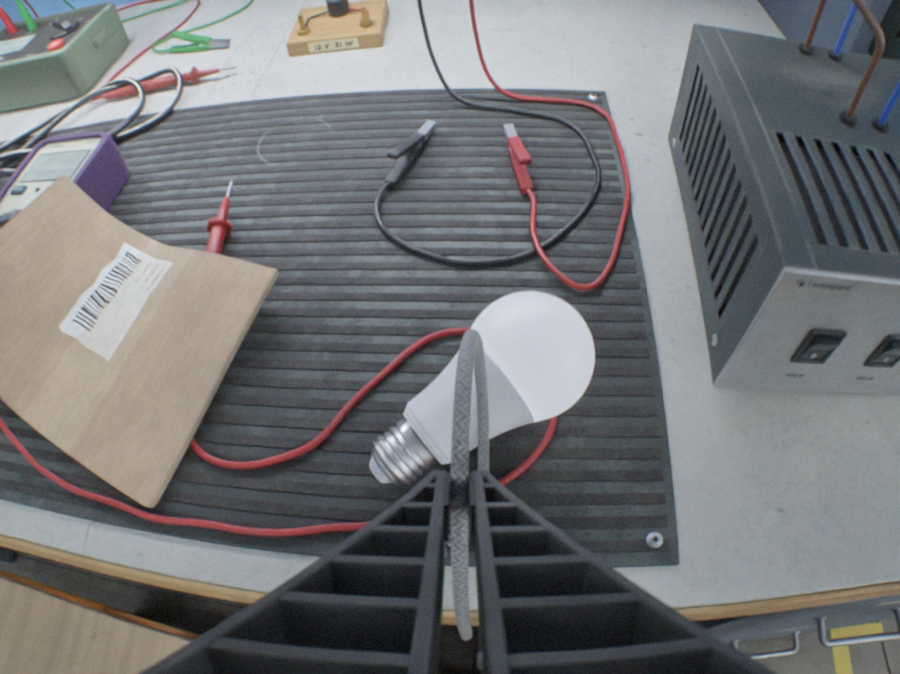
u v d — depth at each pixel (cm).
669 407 28.8
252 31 54.5
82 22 50.7
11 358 28.8
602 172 38.3
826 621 60.8
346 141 41.7
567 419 28.5
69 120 49.1
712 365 28.4
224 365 29.7
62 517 26.7
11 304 29.5
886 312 21.2
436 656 8.5
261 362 31.3
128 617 84.8
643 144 40.3
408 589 9.8
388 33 51.4
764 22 52.2
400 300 33.1
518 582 9.7
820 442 26.8
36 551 26.1
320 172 39.9
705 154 30.3
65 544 25.8
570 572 9.7
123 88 48.8
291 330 32.4
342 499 26.9
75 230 34.2
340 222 36.9
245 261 32.7
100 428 28.8
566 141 40.3
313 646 8.2
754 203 23.3
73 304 32.6
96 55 51.1
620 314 31.7
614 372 29.8
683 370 29.9
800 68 28.4
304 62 49.4
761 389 27.6
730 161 26.3
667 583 23.9
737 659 6.0
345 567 9.8
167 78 48.4
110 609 85.4
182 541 26.1
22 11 50.3
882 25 45.9
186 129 44.7
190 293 32.4
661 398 28.8
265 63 50.1
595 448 27.5
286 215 37.6
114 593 99.6
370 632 8.1
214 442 28.8
